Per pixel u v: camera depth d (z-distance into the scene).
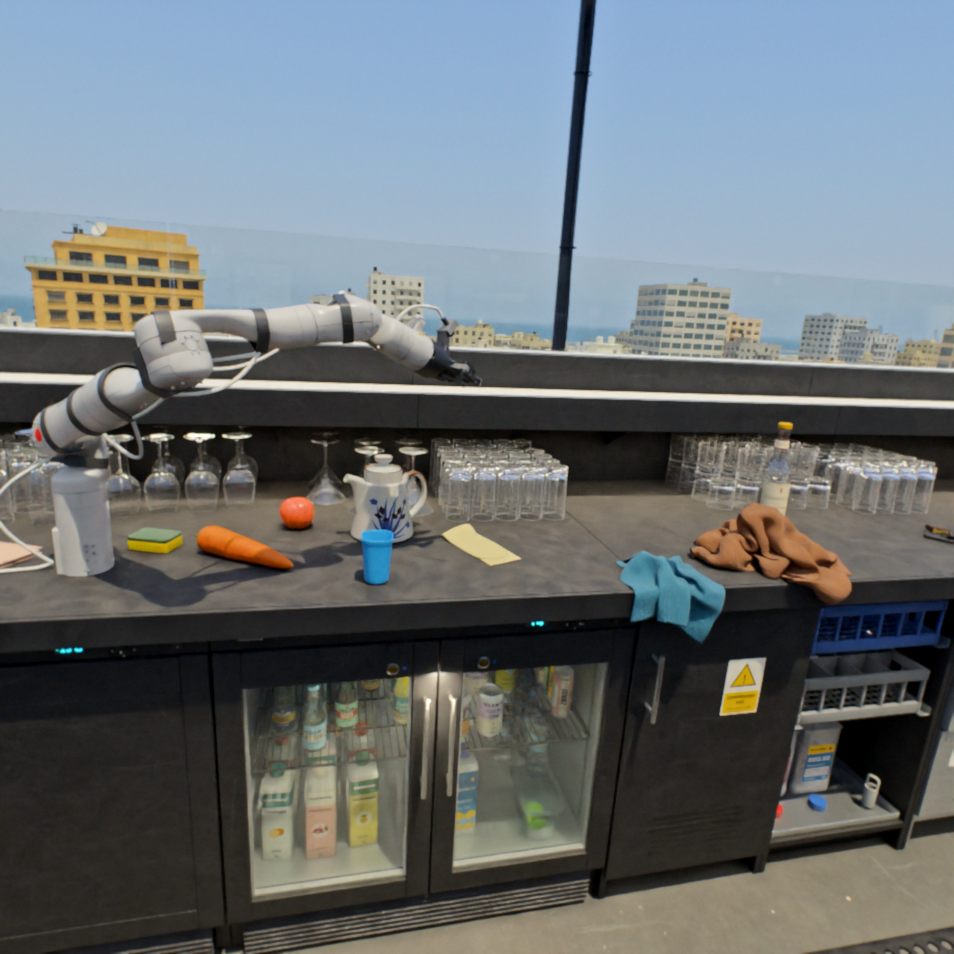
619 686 1.400
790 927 1.540
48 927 1.250
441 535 1.546
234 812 1.272
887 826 1.754
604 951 1.456
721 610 1.318
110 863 1.243
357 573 1.296
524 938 1.476
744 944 1.491
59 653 1.116
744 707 1.494
